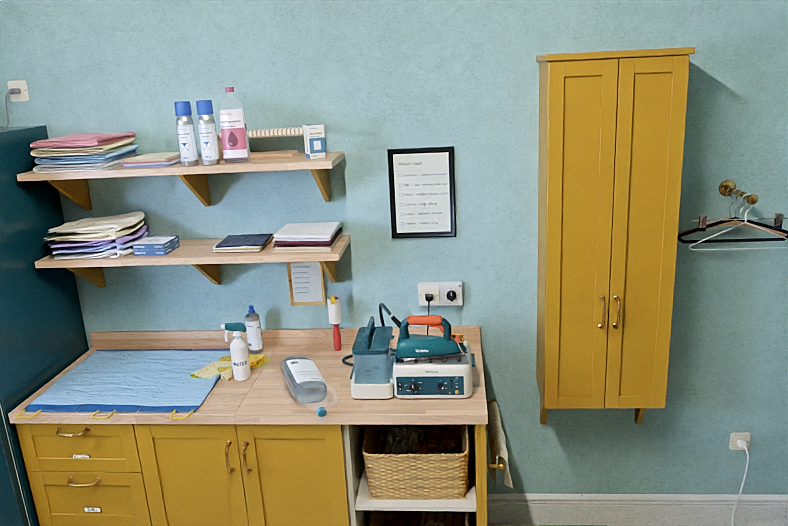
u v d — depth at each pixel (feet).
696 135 8.226
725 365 9.035
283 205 8.957
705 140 8.233
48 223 8.864
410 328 9.226
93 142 7.958
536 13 7.996
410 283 9.108
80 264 8.395
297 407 7.683
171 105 8.710
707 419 9.282
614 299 8.027
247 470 7.739
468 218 8.781
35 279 8.559
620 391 8.386
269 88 8.534
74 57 8.645
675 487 9.627
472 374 8.267
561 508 9.827
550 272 8.004
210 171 7.900
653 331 8.124
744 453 9.379
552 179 7.690
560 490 9.810
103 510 8.279
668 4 7.835
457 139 8.504
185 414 7.664
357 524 8.155
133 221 8.642
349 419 7.486
